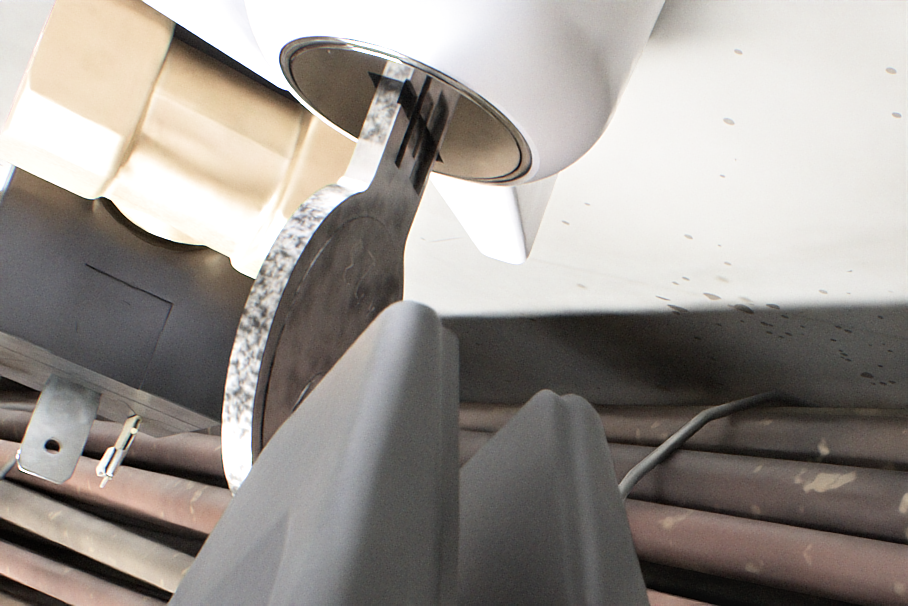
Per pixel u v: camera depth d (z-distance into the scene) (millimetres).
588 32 95
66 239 163
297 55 97
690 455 189
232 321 172
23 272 161
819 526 169
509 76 93
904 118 137
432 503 56
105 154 148
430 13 90
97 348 166
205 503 262
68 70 144
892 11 121
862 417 184
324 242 92
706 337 218
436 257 223
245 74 172
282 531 57
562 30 93
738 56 136
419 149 103
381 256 102
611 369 251
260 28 98
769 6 126
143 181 154
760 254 180
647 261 195
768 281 188
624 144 163
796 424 191
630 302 214
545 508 64
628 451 198
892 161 146
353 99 101
